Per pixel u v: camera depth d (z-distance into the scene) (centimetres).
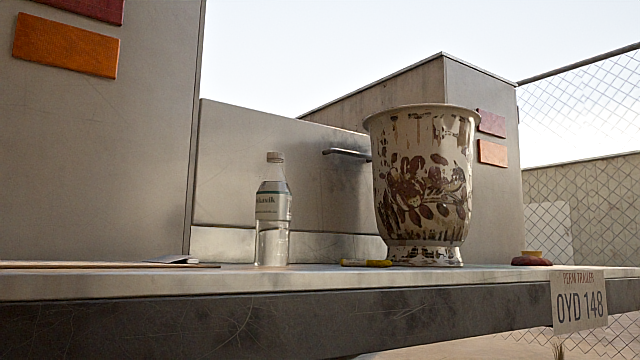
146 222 89.6
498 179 166.7
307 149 116.4
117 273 49.0
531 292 97.7
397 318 72.9
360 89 191.6
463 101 160.1
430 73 160.6
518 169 176.1
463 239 101.4
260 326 58.2
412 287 76.2
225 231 99.4
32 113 80.2
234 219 101.5
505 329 90.2
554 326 101.4
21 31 79.9
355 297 68.3
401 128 100.5
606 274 121.2
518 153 178.4
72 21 86.3
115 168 87.4
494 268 96.8
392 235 101.1
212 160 100.2
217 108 102.7
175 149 95.1
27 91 80.2
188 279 53.5
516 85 183.3
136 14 94.0
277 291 60.5
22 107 79.4
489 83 171.9
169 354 51.0
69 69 84.3
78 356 45.7
